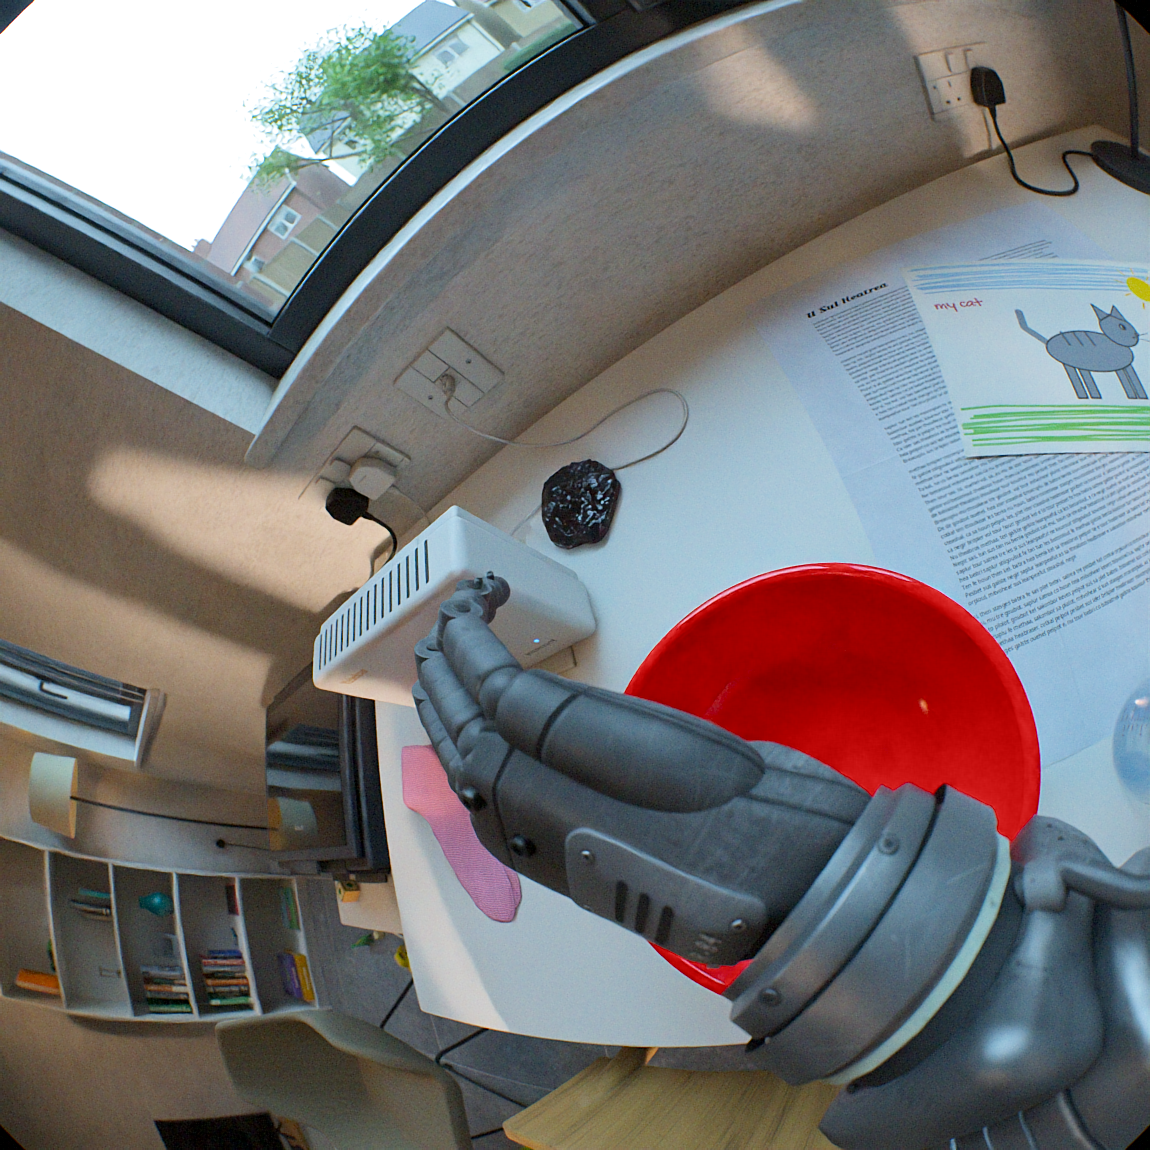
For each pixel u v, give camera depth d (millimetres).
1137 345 120
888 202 292
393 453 502
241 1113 702
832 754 215
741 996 52
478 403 485
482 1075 905
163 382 328
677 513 345
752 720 248
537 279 375
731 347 363
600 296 403
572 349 452
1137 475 127
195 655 764
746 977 51
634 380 423
